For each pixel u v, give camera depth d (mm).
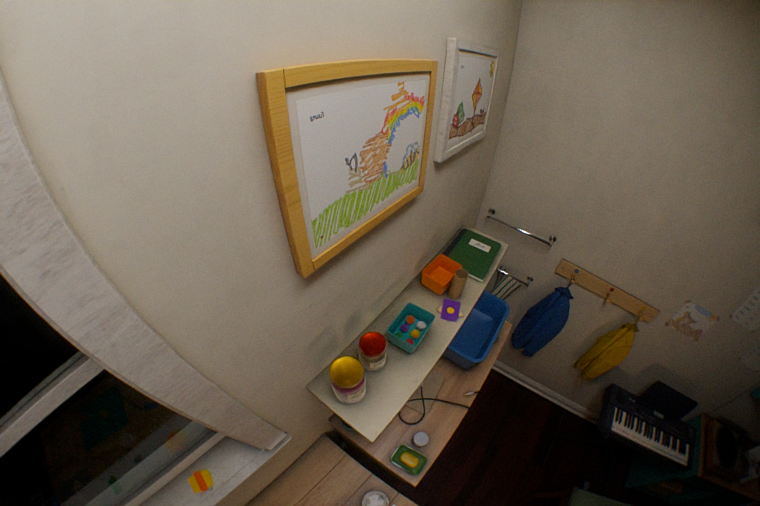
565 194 970
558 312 1146
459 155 745
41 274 114
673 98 477
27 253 101
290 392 566
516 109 927
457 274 807
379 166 427
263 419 502
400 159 468
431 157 602
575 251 1054
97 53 101
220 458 551
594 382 1275
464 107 590
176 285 248
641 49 473
